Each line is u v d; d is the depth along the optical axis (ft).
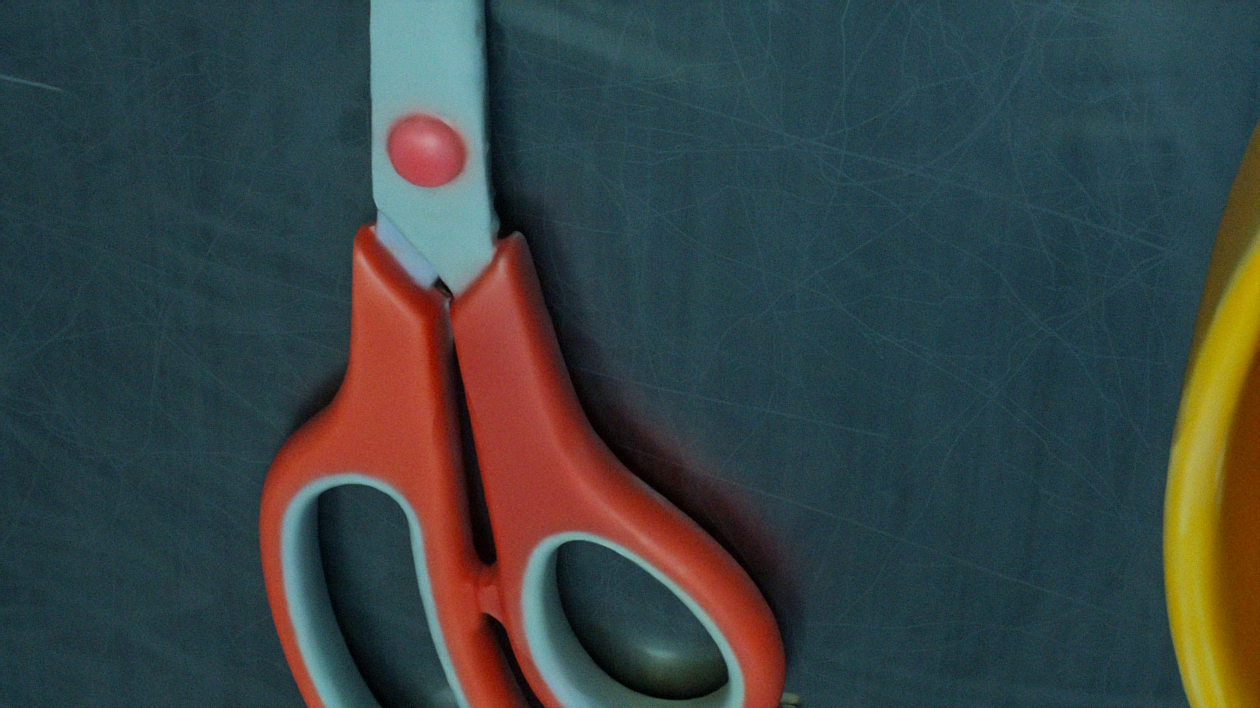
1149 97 1.323
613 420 1.485
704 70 1.367
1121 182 1.349
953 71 1.338
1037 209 1.366
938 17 1.326
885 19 1.332
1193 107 1.320
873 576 1.500
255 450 1.548
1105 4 1.303
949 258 1.391
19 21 1.439
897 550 1.488
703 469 1.488
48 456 1.583
